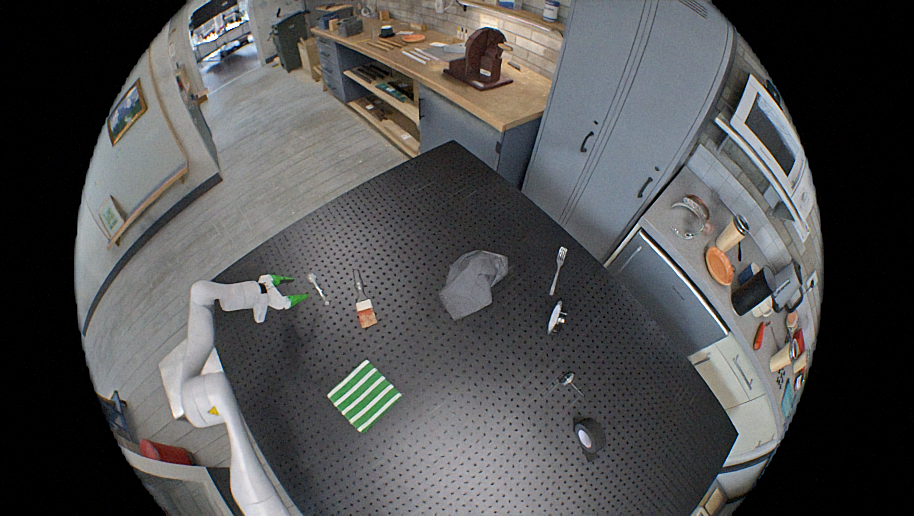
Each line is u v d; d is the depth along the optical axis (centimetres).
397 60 153.8
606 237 130.8
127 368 125.9
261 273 97.8
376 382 81.2
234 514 81.4
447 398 80.8
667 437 72.3
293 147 239.8
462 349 88.2
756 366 64.2
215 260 179.2
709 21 34.3
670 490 61.7
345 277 98.5
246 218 198.4
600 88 90.0
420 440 74.6
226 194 211.6
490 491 67.5
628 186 105.9
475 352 87.8
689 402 77.7
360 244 105.1
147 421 110.8
